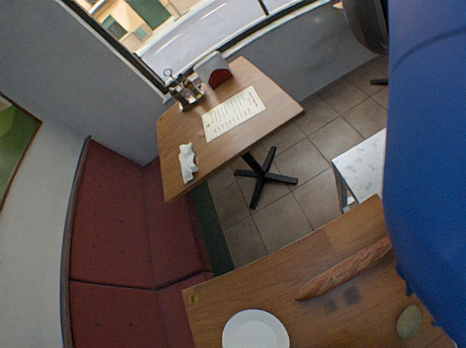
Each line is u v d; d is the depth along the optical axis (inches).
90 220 38.74
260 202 59.89
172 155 40.37
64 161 42.17
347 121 56.09
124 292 35.27
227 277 23.72
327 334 15.43
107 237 40.17
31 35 26.09
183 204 49.52
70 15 27.95
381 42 4.23
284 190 57.67
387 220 2.33
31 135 34.65
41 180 33.69
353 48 55.60
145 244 48.45
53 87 38.58
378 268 15.95
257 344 17.91
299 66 57.74
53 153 39.71
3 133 26.98
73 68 37.80
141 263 43.76
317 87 65.85
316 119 62.20
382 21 3.42
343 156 27.83
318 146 57.92
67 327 21.02
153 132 61.43
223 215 64.38
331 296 17.15
